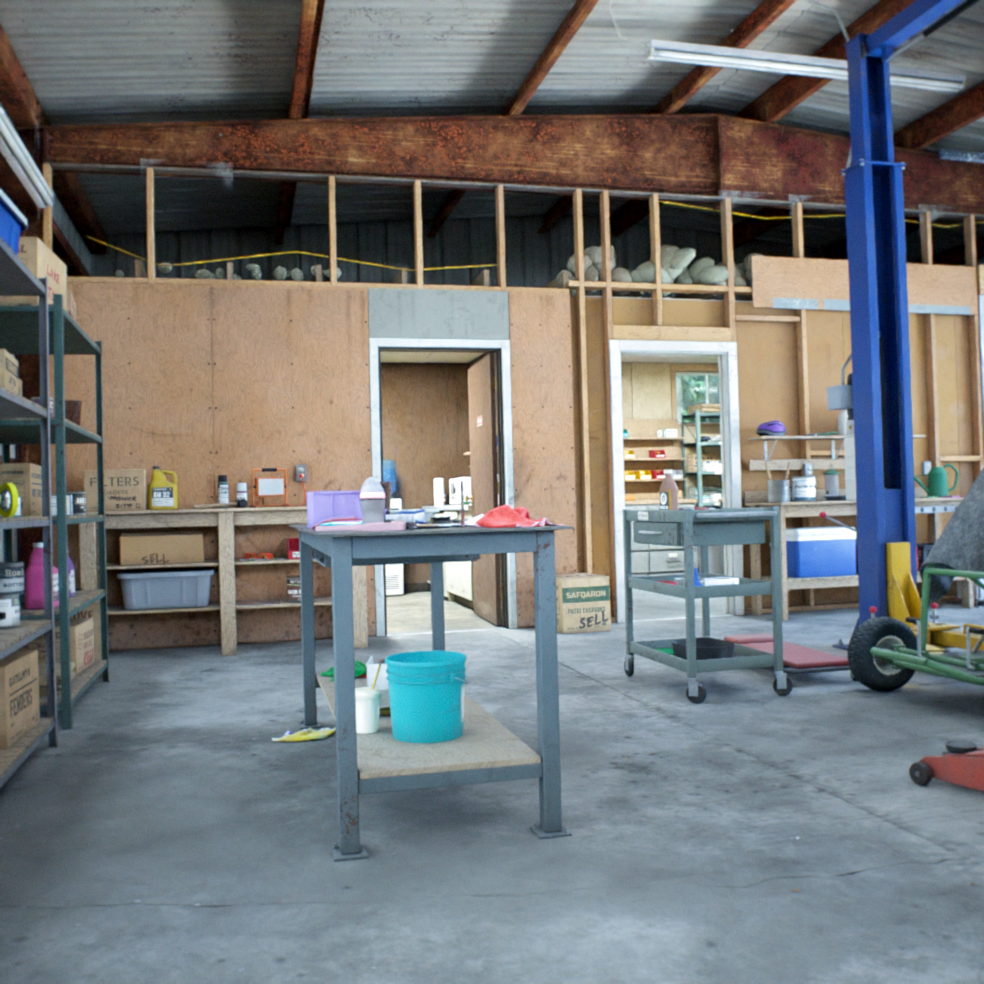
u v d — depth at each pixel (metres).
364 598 6.321
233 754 3.621
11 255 3.221
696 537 4.441
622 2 6.065
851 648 4.425
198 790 3.158
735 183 7.756
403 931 2.068
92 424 6.415
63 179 7.518
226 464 6.618
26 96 6.124
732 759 3.373
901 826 2.625
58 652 4.751
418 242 6.974
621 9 6.168
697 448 10.649
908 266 7.934
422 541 2.585
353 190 9.280
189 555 6.155
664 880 2.310
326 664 5.677
